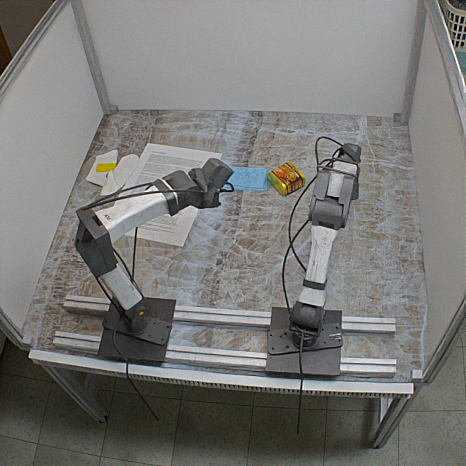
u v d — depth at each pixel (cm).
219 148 197.0
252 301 157.9
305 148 194.5
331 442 205.1
